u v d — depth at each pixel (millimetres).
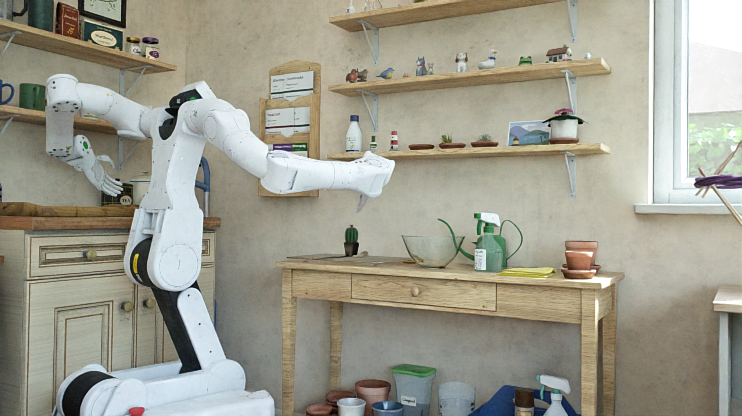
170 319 2014
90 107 1983
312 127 2639
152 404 1859
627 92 2095
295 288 2271
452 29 2403
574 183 2168
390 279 2083
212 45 2996
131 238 1995
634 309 2070
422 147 2325
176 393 1914
